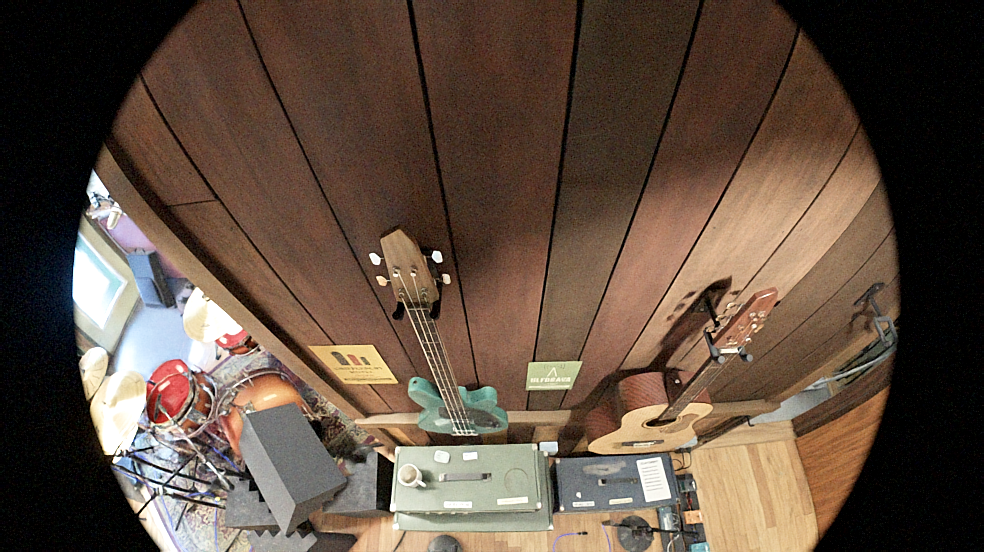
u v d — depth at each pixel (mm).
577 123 485
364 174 553
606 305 865
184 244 640
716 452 2389
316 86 436
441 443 2077
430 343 790
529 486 1423
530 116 478
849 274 758
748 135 487
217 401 2203
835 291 817
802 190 563
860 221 613
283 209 609
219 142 494
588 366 1165
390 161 535
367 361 1123
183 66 393
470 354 1087
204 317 1698
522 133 499
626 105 461
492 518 1579
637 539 2096
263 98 444
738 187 566
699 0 348
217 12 345
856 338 1025
